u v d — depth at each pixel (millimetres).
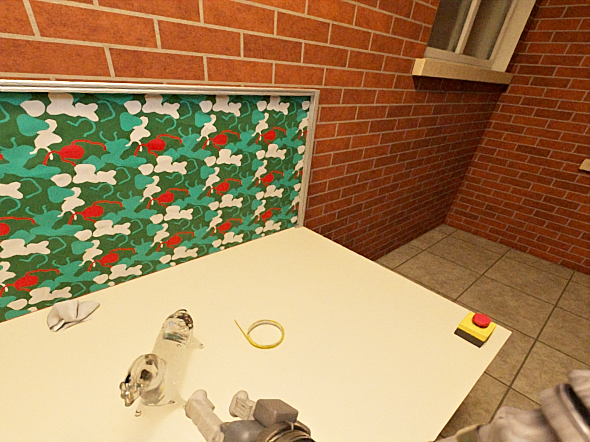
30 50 600
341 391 662
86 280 842
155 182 831
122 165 756
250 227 1157
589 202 2208
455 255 2492
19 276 730
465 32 1757
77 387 625
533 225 2501
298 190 1230
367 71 1253
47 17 594
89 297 856
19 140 609
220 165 937
